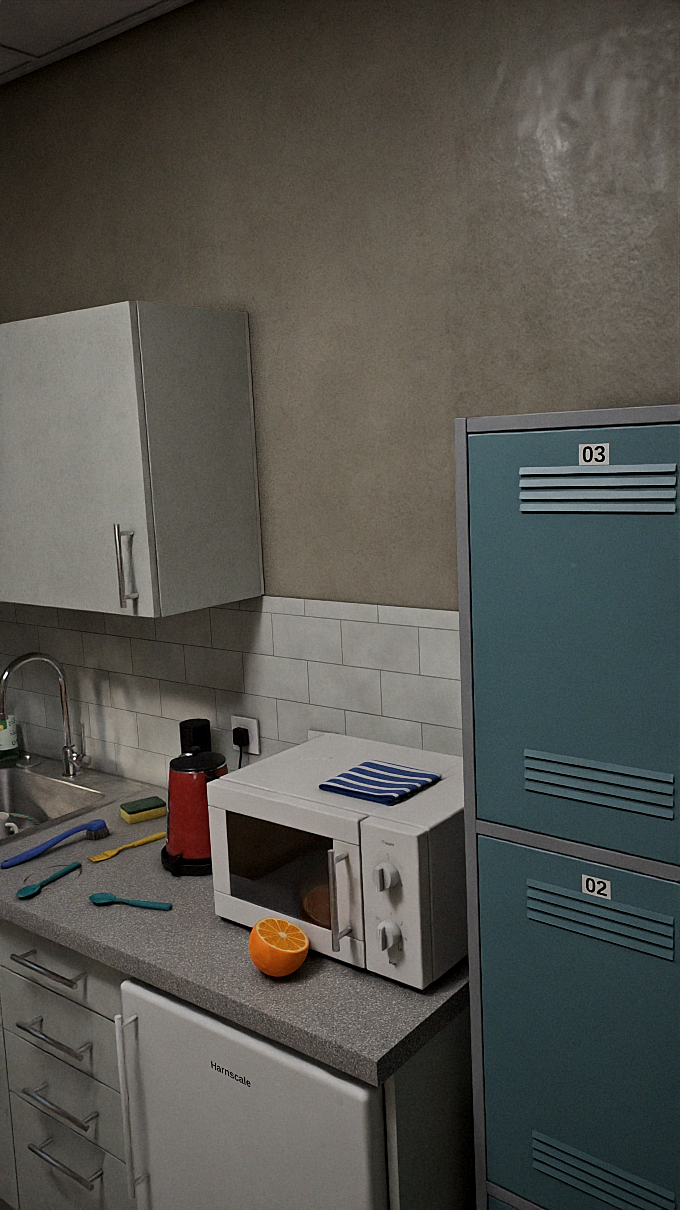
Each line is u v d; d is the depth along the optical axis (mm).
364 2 1871
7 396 2196
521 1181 1501
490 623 1383
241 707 2361
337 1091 1472
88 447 2052
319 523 2132
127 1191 1927
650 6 1562
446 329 1868
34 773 2746
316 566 2156
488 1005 1488
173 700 2510
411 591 2010
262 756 2342
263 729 2326
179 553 2050
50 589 2210
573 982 1391
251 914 1778
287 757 1917
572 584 1297
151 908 1911
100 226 2412
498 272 1785
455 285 1842
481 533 1369
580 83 1646
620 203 1634
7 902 1969
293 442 2142
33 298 2614
